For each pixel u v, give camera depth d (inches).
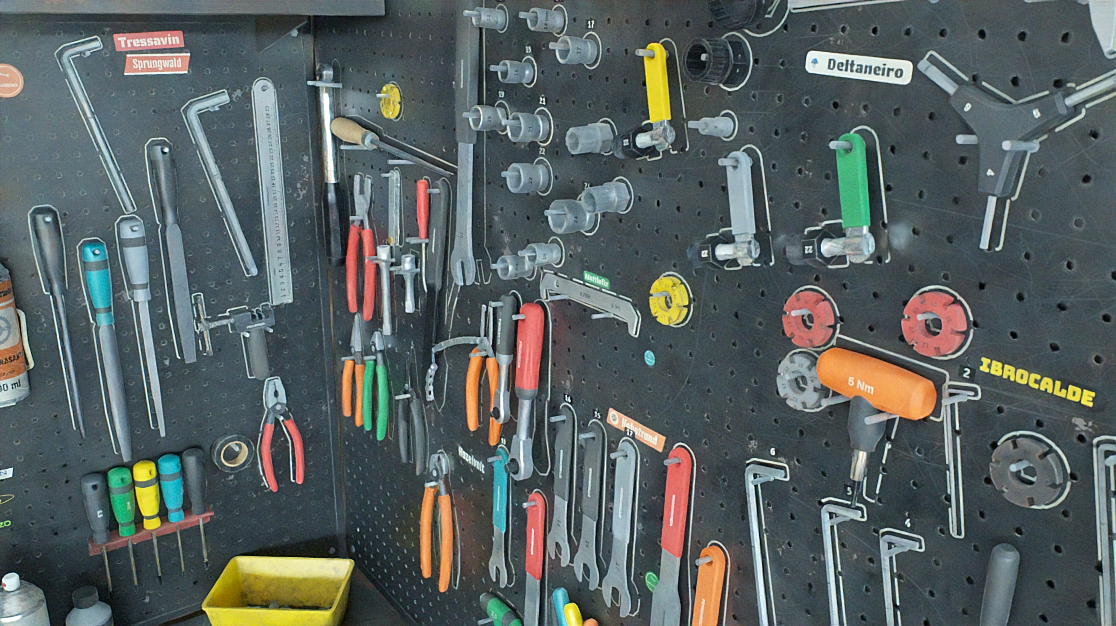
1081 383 21.30
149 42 47.92
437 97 42.76
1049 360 21.81
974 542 24.27
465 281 43.68
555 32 34.79
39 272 47.67
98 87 47.08
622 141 31.04
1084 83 20.11
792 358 27.93
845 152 24.67
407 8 43.55
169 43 48.49
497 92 38.63
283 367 57.11
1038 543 22.84
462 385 45.76
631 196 32.93
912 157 23.75
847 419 26.92
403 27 44.19
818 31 25.38
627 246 33.60
